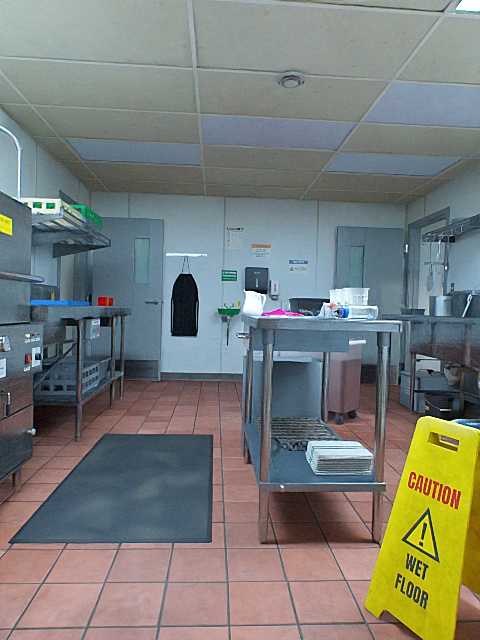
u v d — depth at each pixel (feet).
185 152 13.360
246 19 7.135
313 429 7.883
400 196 17.619
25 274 6.467
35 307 7.238
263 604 4.562
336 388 11.838
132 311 17.852
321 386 9.090
